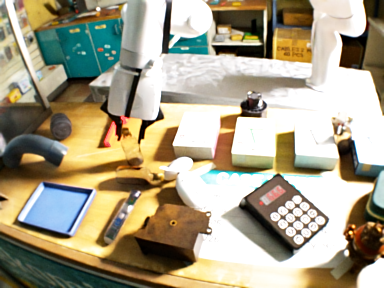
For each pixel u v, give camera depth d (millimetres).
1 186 637
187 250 416
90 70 3092
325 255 421
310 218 454
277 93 968
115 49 2831
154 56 480
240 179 577
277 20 2589
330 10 703
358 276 380
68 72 3185
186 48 2647
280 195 493
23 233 517
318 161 557
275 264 424
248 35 2582
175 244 419
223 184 572
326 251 426
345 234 396
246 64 1176
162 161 646
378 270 377
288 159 605
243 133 629
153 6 421
